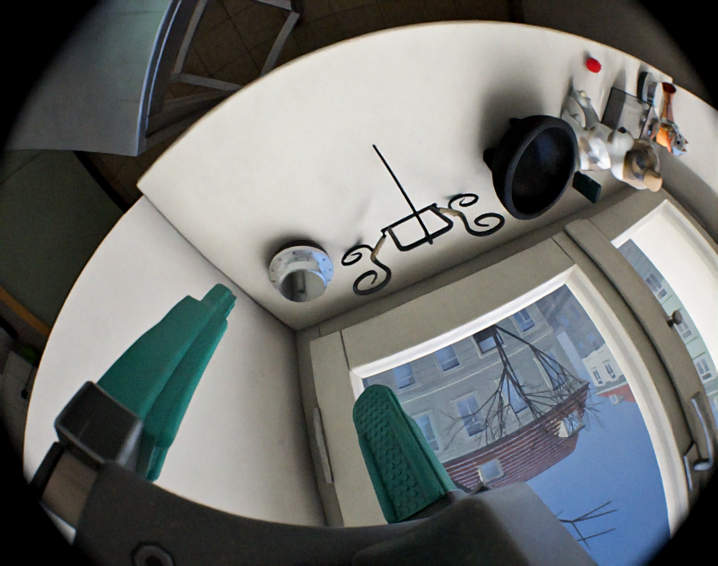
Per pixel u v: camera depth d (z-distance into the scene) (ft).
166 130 0.523
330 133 0.552
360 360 0.980
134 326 0.369
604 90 0.427
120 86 0.218
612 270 0.701
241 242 0.739
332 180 0.669
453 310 0.970
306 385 1.067
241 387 0.684
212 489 0.353
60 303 1.021
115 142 0.329
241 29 1.447
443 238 0.993
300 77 0.409
